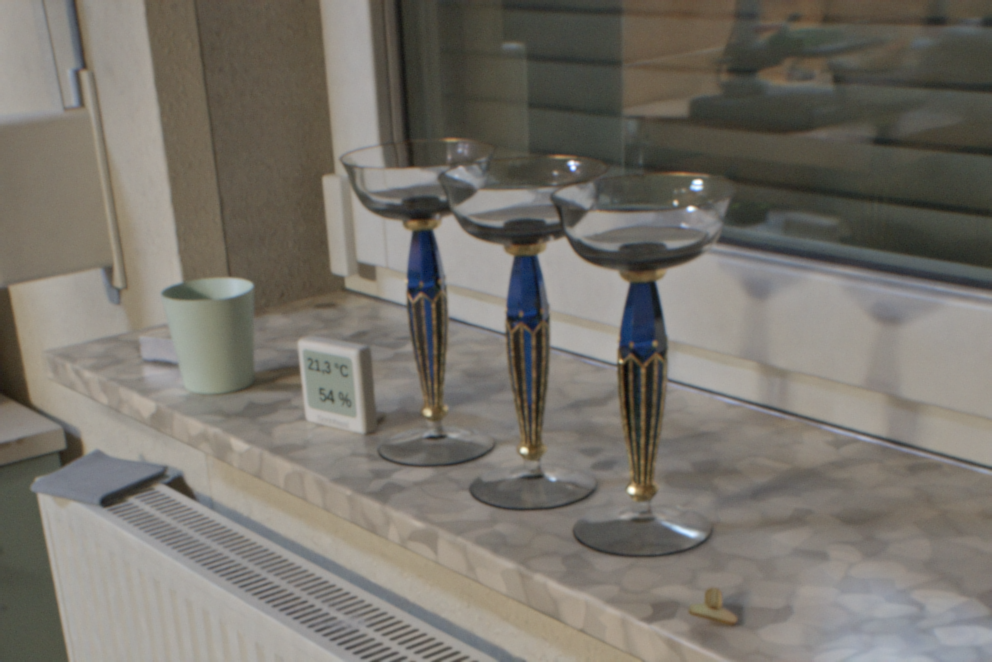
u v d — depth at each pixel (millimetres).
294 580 1270
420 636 1163
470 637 1197
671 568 874
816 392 1068
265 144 1403
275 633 1209
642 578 865
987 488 949
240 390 1230
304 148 1428
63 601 1582
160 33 1314
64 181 1423
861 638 783
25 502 1694
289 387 1230
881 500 943
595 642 1071
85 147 1424
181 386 1250
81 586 1533
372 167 957
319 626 1189
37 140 1396
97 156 1433
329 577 1271
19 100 1550
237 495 1442
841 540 893
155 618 1401
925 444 1009
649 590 850
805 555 878
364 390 1099
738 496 964
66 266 1449
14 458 1658
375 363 1275
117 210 1454
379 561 1272
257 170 1407
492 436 1095
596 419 1113
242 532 1371
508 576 901
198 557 1326
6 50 1536
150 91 1331
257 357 1312
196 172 1372
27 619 1741
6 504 1682
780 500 954
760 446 1041
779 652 775
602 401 1149
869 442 1034
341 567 1326
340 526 1305
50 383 1723
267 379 1253
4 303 1756
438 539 949
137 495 1470
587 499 976
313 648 1165
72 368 1325
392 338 1339
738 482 985
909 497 944
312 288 1481
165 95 1333
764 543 897
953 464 988
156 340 1301
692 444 1053
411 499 996
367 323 1388
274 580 1273
